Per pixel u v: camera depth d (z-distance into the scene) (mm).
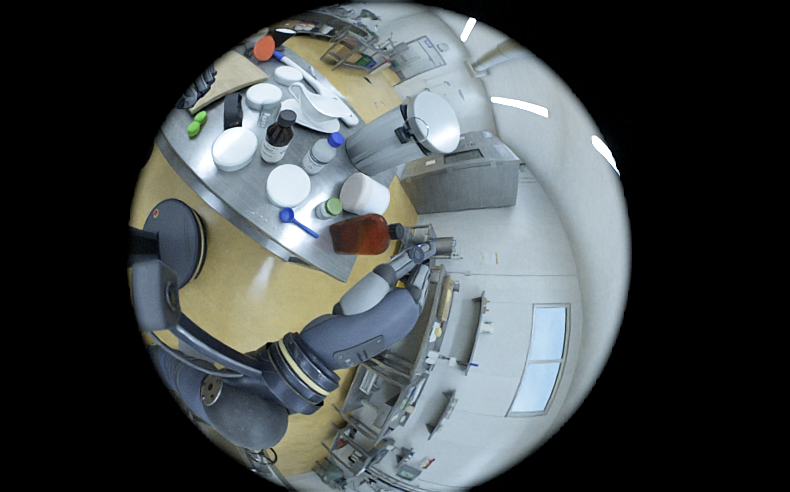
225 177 136
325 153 259
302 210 301
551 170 830
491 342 1120
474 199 2039
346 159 399
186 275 226
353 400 1140
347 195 355
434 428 670
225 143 98
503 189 1543
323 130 292
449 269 2050
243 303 652
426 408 1003
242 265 676
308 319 1096
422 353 1065
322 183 339
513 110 980
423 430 759
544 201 1251
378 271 108
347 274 418
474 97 1903
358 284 102
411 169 2366
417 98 189
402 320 94
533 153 1178
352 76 1229
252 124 141
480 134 1801
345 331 78
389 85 2397
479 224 2068
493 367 912
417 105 200
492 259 1660
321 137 310
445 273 1540
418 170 2198
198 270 343
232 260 611
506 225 1705
